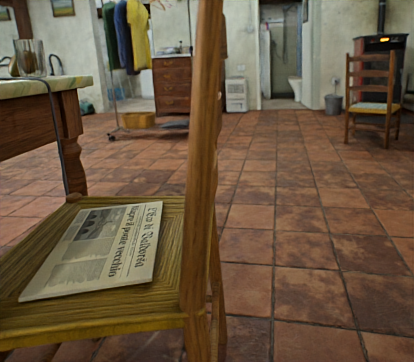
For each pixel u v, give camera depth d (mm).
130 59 3079
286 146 2715
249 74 4608
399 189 1764
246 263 1192
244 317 944
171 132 3479
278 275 1113
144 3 5908
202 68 352
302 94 5090
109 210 720
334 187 1831
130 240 593
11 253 579
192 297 415
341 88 4344
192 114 369
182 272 416
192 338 431
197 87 357
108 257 543
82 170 946
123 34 2939
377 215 1490
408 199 1636
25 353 869
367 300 983
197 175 378
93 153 2795
